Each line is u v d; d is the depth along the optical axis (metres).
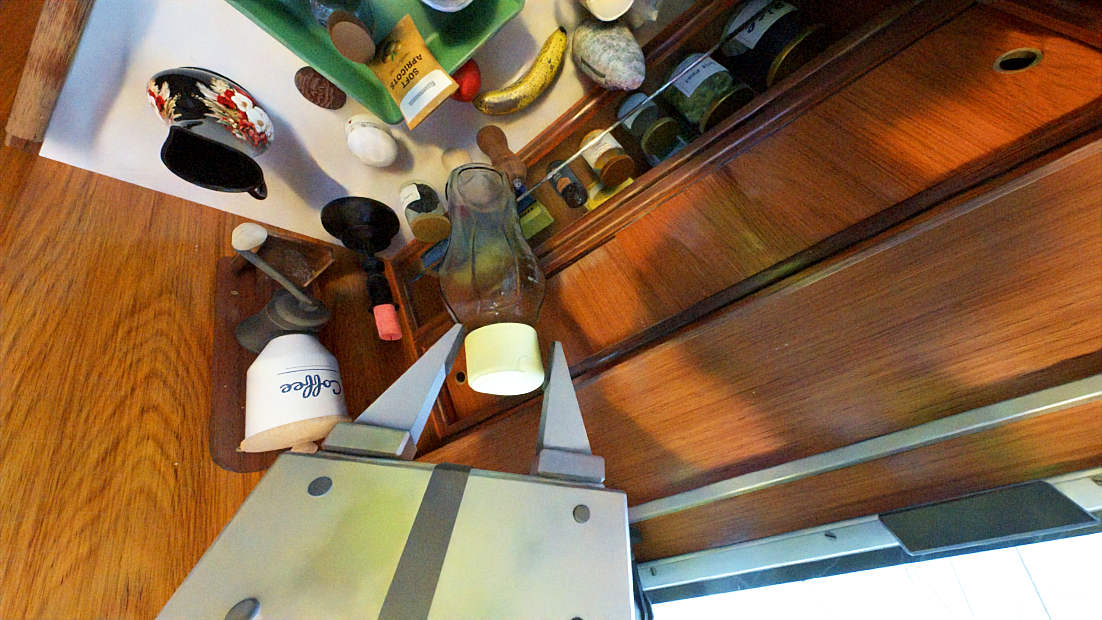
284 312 0.375
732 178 0.411
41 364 0.275
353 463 0.102
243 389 0.365
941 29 0.338
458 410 0.571
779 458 0.199
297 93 0.392
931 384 0.180
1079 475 0.131
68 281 0.317
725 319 0.289
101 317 0.320
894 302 0.218
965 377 0.174
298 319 0.382
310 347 0.374
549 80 0.464
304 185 0.499
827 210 0.355
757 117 0.383
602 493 0.113
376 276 0.521
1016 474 0.143
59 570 0.229
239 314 0.408
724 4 0.452
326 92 0.387
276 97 0.388
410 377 0.149
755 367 0.246
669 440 0.249
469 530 0.096
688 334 0.302
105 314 0.323
